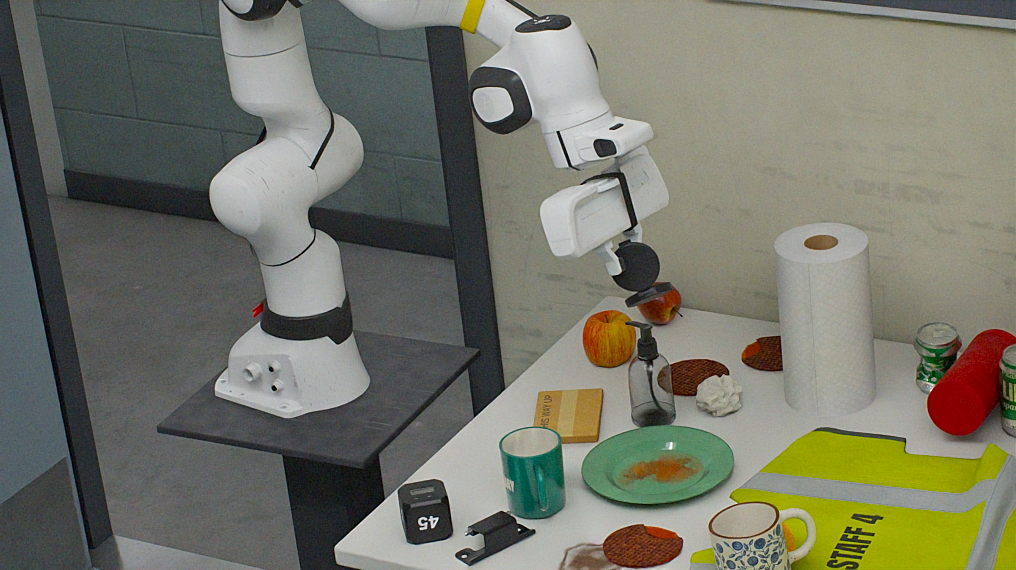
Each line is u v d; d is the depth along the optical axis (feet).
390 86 19.616
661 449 12.440
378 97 19.712
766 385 12.897
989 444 12.030
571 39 11.300
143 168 21.133
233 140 20.562
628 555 11.688
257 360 13.206
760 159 13.135
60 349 16.374
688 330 13.456
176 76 20.568
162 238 20.806
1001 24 12.143
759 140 13.092
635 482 12.213
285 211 12.657
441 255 20.015
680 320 13.557
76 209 21.435
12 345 15.804
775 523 11.203
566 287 14.040
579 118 11.320
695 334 13.413
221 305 19.709
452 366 13.408
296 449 12.845
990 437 12.275
